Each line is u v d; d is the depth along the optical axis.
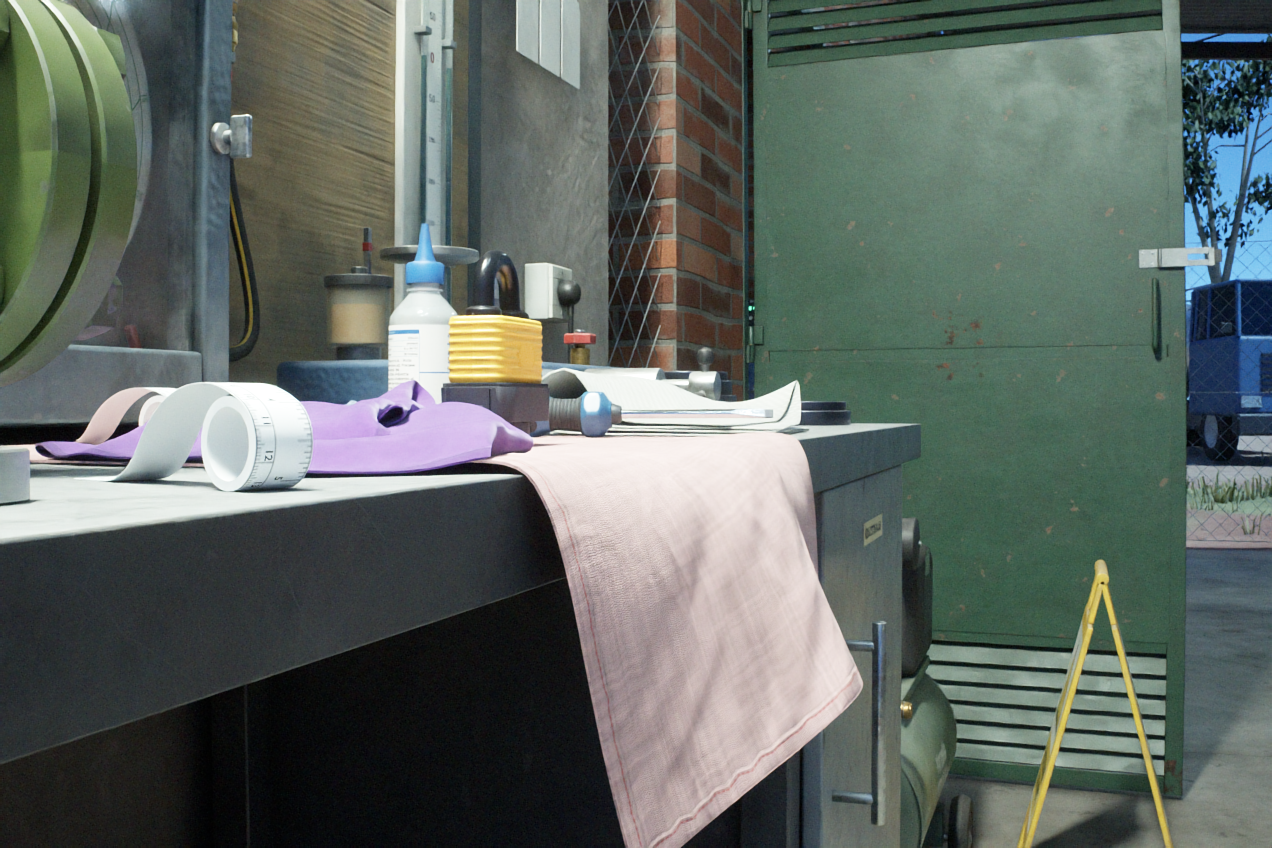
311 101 1.323
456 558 0.389
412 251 1.202
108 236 0.432
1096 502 2.871
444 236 1.580
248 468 0.343
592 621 0.441
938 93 3.015
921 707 2.213
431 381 0.956
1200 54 7.519
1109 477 2.860
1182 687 2.795
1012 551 2.945
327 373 1.112
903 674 2.191
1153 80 2.822
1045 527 2.916
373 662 1.152
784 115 3.167
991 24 2.966
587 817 1.086
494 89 1.817
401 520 0.357
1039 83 2.922
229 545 0.284
